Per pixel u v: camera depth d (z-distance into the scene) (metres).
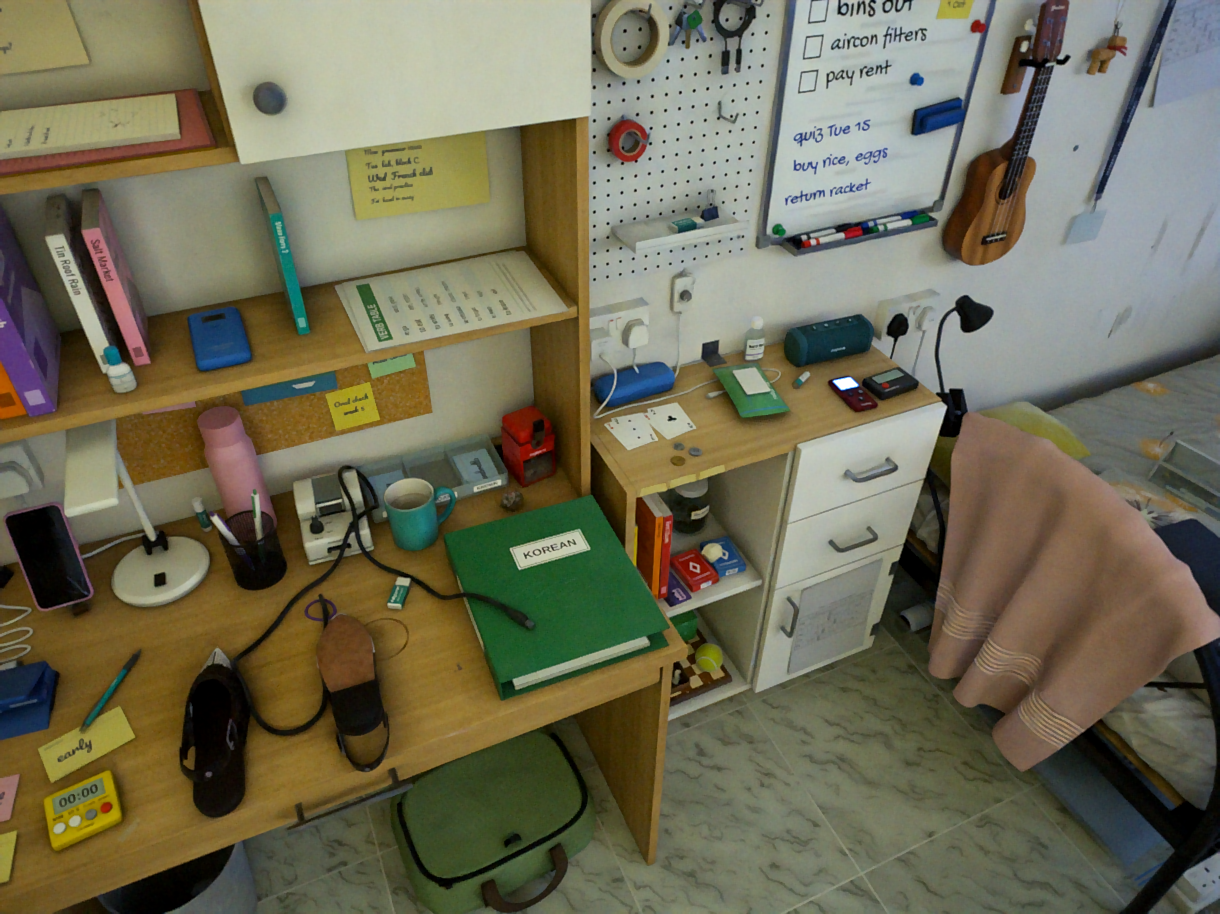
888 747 2.027
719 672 2.069
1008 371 2.318
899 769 1.984
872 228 1.744
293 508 1.543
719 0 1.344
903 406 1.698
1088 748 1.680
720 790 1.940
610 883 1.780
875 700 2.126
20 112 1.037
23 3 1.017
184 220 1.231
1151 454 2.096
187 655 1.296
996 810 1.911
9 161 0.941
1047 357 2.356
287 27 0.930
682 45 1.381
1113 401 2.254
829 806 1.914
